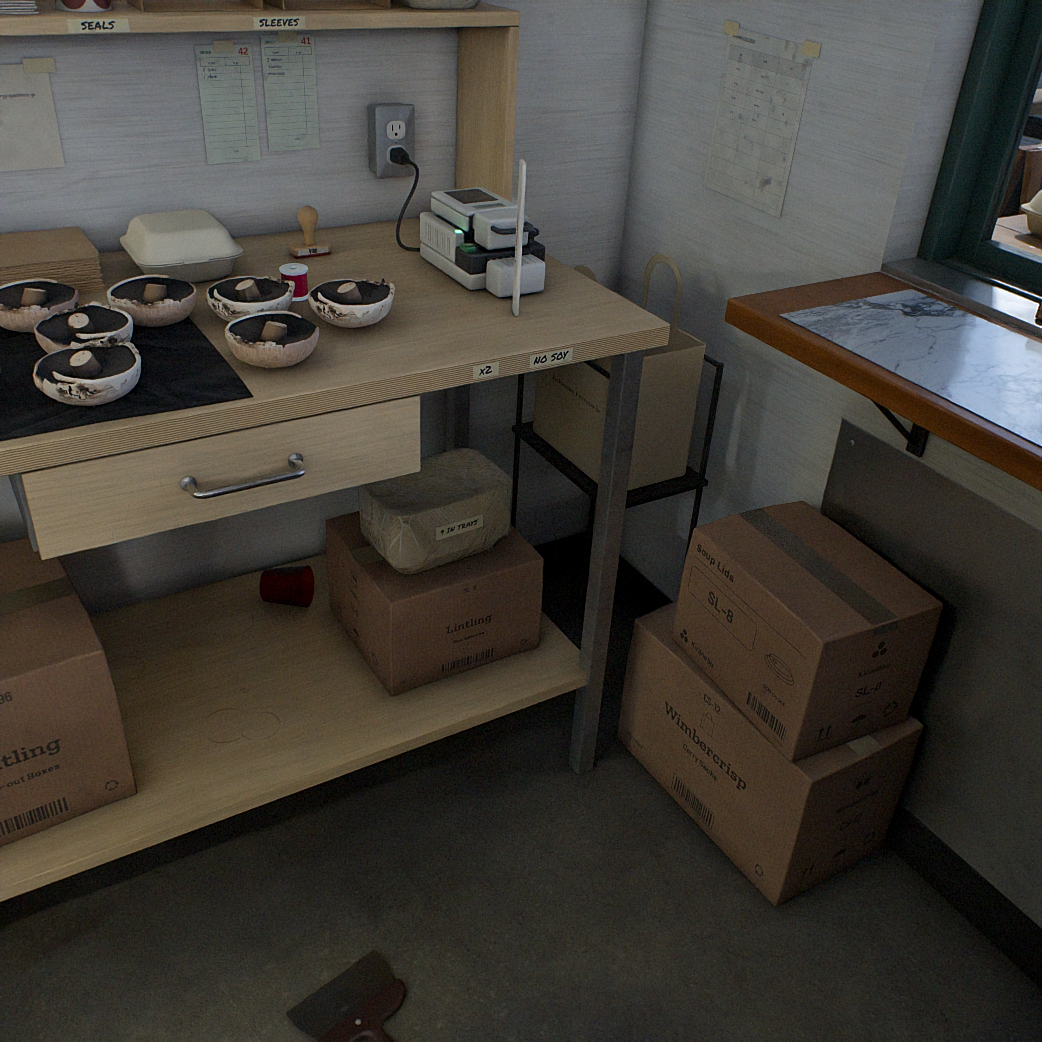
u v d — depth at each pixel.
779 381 1.801
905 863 1.804
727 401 1.934
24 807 1.423
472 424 2.133
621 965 1.606
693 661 1.770
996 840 1.622
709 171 1.822
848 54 1.514
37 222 1.527
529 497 2.319
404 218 1.828
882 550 1.685
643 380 1.716
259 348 1.220
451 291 1.526
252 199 1.674
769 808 1.659
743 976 1.602
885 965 1.631
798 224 1.677
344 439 1.282
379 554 1.737
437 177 1.822
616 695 2.131
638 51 1.905
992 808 1.614
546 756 1.975
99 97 1.489
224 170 1.629
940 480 1.551
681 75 1.832
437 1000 1.541
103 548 1.842
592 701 1.847
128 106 1.514
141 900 1.659
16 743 1.366
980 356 1.286
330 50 1.622
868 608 1.521
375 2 1.535
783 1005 1.564
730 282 1.849
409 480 1.735
